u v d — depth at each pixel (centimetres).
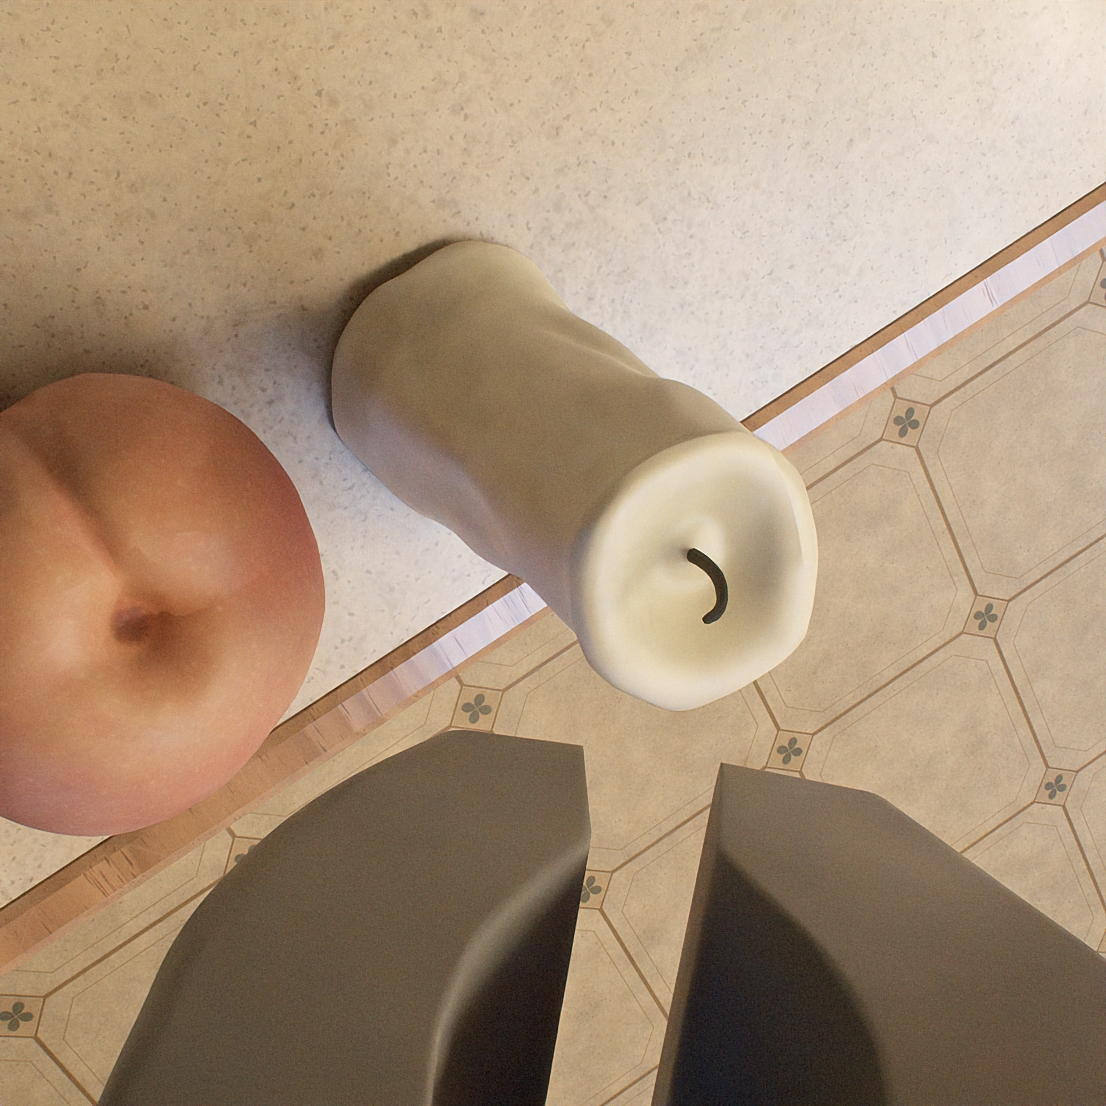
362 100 32.8
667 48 34.6
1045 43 37.6
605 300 36.1
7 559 26.5
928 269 38.6
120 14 30.8
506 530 27.4
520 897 11.5
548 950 12.5
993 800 170.1
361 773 13.5
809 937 11.4
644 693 26.2
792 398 38.6
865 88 36.5
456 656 37.8
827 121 36.4
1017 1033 10.5
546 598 27.0
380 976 10.1
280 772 37.3
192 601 27.9
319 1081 9.1
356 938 10.5
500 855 12.0
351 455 35.3
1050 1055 10.3
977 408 152.8
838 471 150.0
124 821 28.7
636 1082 166.7
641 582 26.1
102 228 32.0
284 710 30.1
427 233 34.2
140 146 31.7
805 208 37.0
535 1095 13.3
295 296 33.7
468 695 144.8
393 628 37.0
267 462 29.6
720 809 13.8
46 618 26.5
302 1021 9.6
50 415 28.2
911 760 164.6
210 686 27.9
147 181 32.0
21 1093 143.2
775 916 11.8
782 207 36.8
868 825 14.0
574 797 13.5
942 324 39.2
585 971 159.7
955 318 39.3
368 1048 9.4
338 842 11.8
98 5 30.6
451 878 11.5
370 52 32.6
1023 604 162.6
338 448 35.2
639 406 26.9
